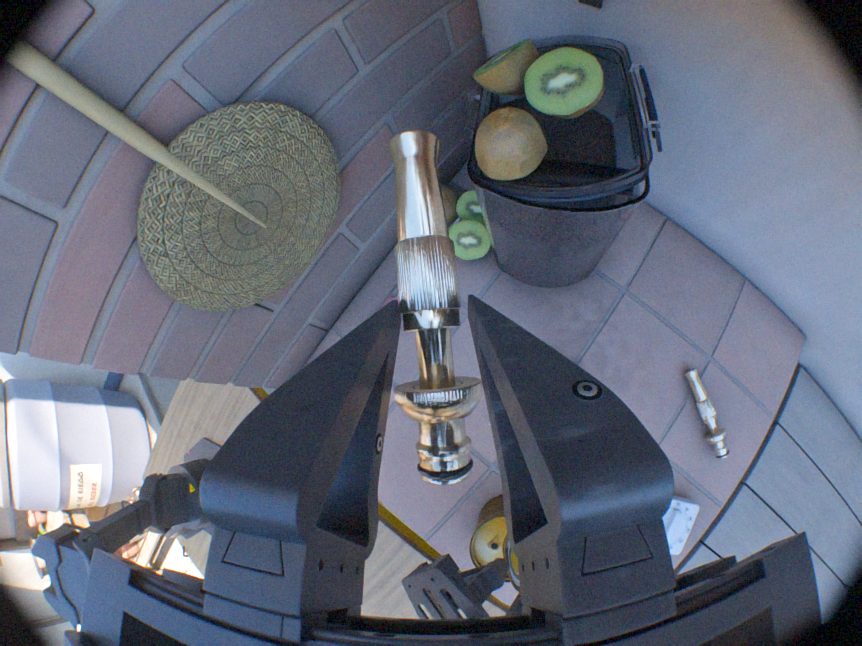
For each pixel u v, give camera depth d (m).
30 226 0.108
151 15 0.096
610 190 0.189
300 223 0.304
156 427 1.002
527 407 0.055
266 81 0.196
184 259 0.223
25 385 0.575
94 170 0.133
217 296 0.273
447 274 0.102
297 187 0.273
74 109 0.097
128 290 0.202
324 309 0.448
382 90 0.283
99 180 0.139
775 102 0.138
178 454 0.570
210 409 0.563
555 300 0.402
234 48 0.156
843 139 0.097
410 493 0.399
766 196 0.220
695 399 0.318
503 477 0.079
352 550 0.062
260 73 0.185
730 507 0.316
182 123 0.166
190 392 0.589
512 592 0.334
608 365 0.368
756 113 0.163
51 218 0.121
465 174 0.476
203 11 0.120
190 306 0.252
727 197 0.270
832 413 0.275
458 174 0.479
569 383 0.059
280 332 0.399
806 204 0.178
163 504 0.394
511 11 0.260
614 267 0.389
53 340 0.156
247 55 0.167
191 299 0.249
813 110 0.109
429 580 0.186
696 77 0.187
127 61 0.106
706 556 0.309
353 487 0.077
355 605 0.058
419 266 0.100
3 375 0.577
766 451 0.315
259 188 0.243
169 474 0.444
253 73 0.181
